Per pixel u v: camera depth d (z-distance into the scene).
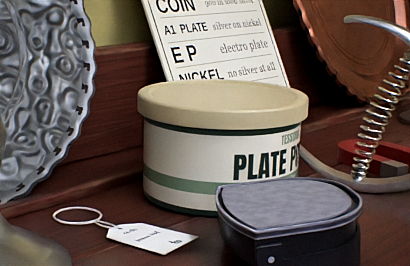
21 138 0.479
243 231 0.356
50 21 0.509
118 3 0.601
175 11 0.594
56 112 0.496
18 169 0.467
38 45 0.507
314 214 0.363
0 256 0.348
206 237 0.420
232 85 0.509
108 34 0.600
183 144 0.442
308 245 0.358
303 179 0.416
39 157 0.479
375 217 0.456
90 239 0.413
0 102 0.478
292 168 0.464
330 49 0.728
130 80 0.575
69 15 0.518
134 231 0.421
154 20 0.576
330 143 0.623
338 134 0.653
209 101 0.456
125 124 0.580
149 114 0.451
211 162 0.439
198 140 0.438
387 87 0.791
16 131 0.482
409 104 0.786
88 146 0.556
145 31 0.629
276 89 0.499
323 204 0.375
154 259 0.389
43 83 0.502
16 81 0.489
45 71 0.505
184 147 0.442
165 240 0.409
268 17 0.748
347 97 0.811
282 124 0.440
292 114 0.445
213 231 0.429
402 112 0.729
